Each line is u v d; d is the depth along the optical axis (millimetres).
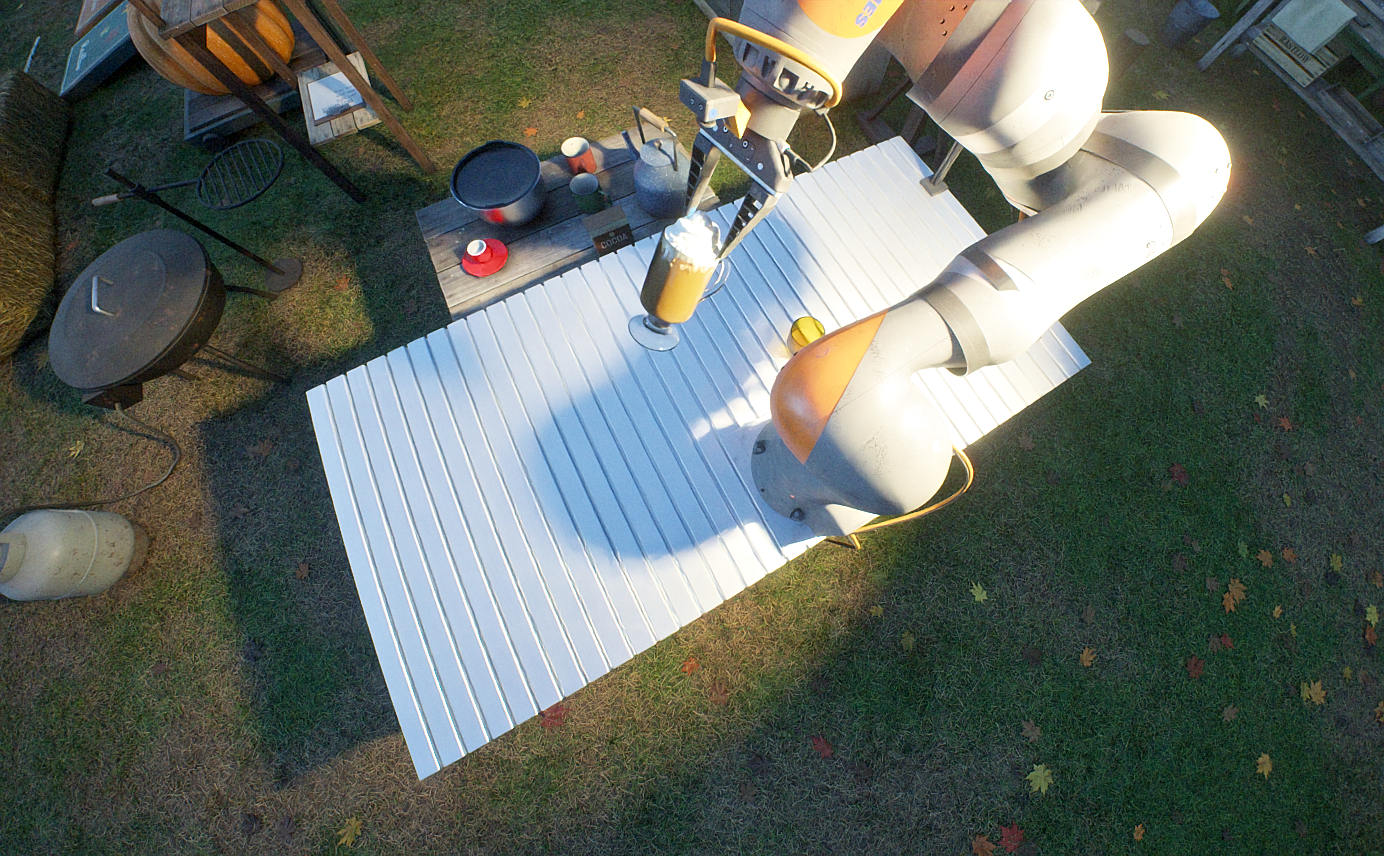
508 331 919
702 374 911
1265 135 2376
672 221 1217
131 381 1159
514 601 755
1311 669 1414
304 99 1628
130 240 1231
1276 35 2177
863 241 1046
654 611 763
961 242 1060
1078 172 414
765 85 330
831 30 285
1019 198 479
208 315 1243
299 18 1212
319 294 1681
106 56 1933
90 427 1456
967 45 315
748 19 300
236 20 1401
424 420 849
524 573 771
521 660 727
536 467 832
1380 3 1665
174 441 1387
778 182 371
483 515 798
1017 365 966
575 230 1191
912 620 1424
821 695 1336
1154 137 360
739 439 858
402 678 705
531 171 1102
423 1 2317
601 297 957
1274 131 2408
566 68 2162
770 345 941
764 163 371
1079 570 1499
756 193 389
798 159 361
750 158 378
